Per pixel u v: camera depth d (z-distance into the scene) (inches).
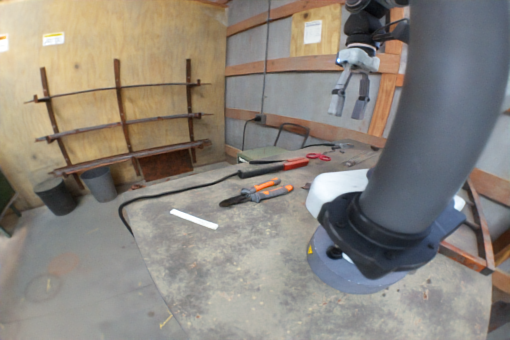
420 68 2.00
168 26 47.42
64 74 36.18
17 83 26.46
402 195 2.87
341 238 3.65
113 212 52.56
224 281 8.40
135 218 12.71
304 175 21.55
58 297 19.80
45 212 44.99
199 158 89.07
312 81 46.38
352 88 38.73
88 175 55.05
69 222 43.65
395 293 6.82
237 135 85.36
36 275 22.30
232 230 12.51
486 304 3.66
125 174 68.56
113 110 53.99
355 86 37.91
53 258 29.21
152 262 9.06
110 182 56.55
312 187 6.67
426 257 2.76
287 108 57.36
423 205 2.63
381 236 3.26
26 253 26.78
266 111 65.24
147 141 68.57
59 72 34.67
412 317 5.01
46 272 24.45
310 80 46.71
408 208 2.83
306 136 49.81
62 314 16.42
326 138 48.81
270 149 55.52
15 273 19.53
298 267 9.47
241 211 14.70
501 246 15.38
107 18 33.22
